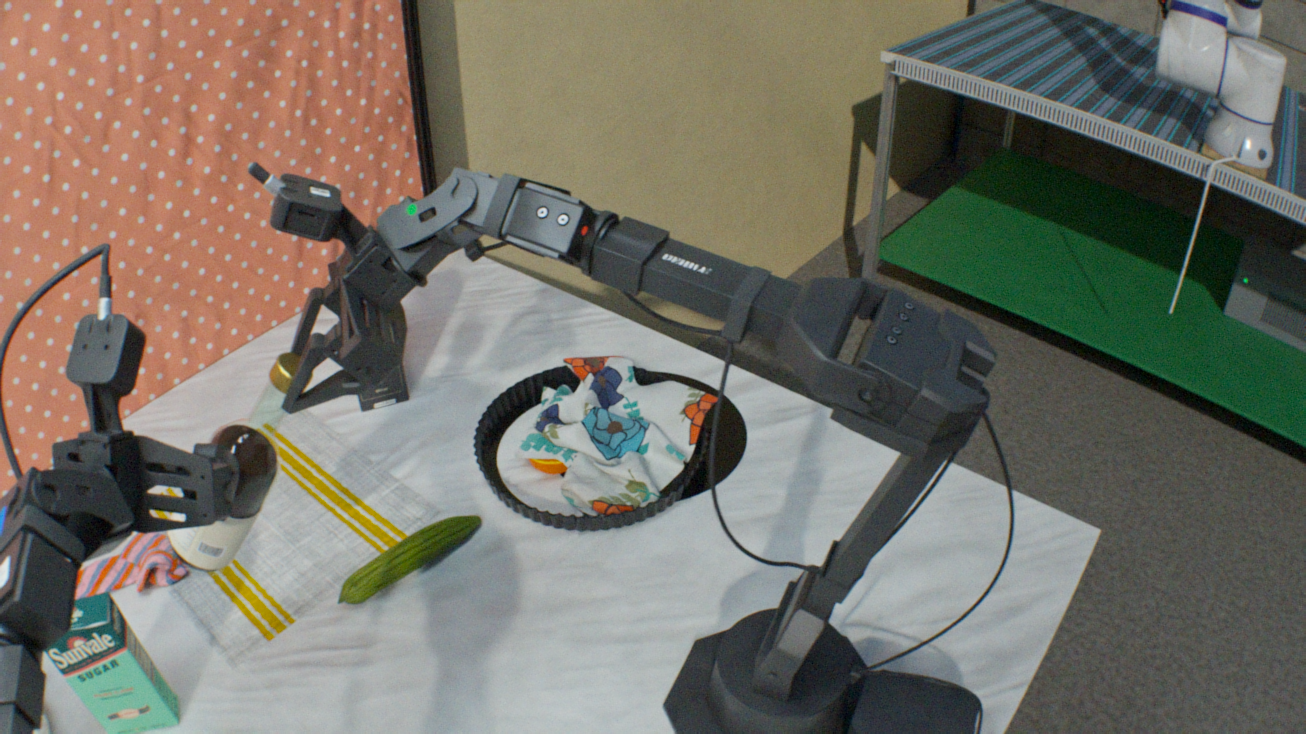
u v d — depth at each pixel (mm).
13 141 872
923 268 2604
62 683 783
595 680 846
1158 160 1857
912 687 767
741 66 2304
